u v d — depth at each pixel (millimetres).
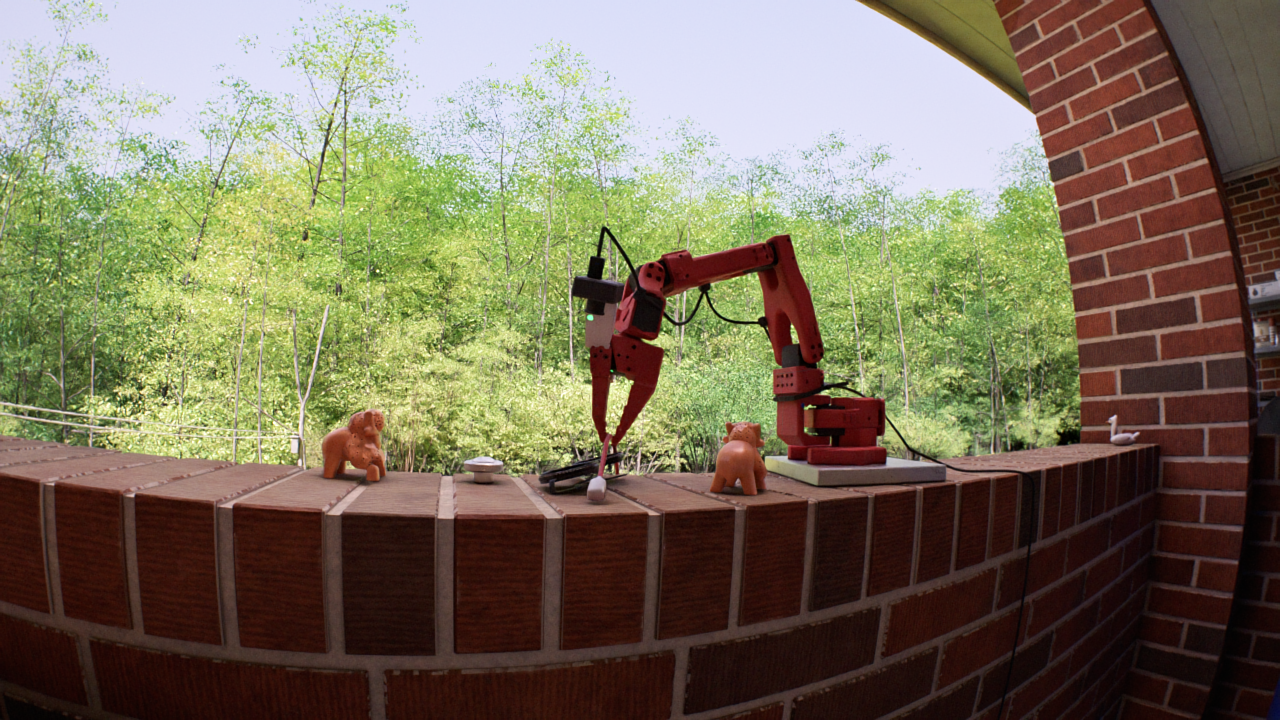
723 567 335
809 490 414
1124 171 710
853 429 489
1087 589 506
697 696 322
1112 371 772
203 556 246
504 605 294
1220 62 881
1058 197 895
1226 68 882
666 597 322
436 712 274
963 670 405
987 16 1346
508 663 293
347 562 271
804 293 483
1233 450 471
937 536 401
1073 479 496
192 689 232
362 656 269
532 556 301
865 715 363
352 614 268
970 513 417
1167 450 624
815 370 483
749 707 335
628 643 312
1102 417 790
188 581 241
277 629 254
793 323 491
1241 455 451
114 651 219
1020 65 938
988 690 421
